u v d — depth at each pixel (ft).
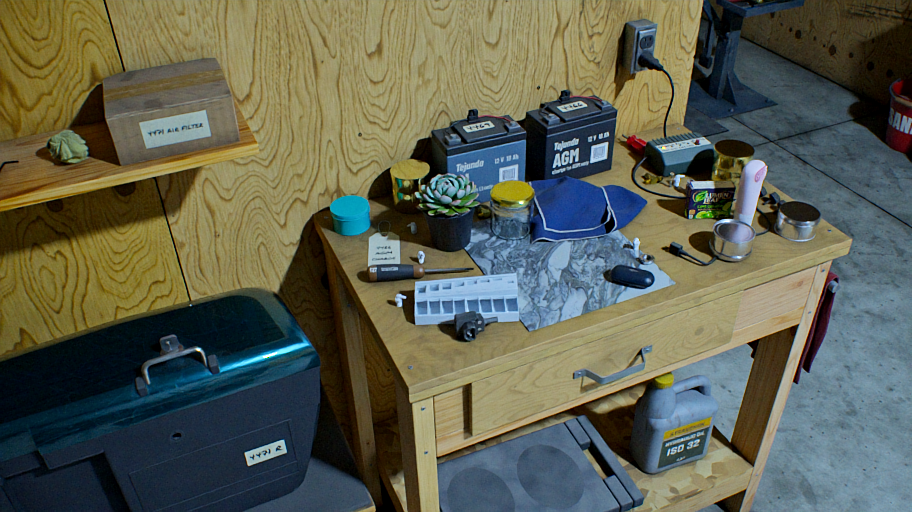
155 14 4.239
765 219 5.139
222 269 5.293
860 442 7.345
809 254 4.835
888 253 9.688
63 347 4.219
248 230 5.211
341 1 4.623
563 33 5.378
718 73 12.997
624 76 5.801
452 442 4.507
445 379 4.088
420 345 4.257
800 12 13.924
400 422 4.595
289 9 4.524
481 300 4.497
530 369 4.350
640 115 6.075
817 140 12.038
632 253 4.862
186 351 4.031
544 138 5.289
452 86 5.249
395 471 6.334
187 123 3.998
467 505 5.932
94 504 4.354
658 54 5.819
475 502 5.952
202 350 4.064
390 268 4.663
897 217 10.313
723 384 7.990
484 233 5.076
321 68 4.801
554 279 4.674
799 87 13.570
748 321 5.083
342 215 5.024
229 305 4.468
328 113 4.986
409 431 4.425
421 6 4.847
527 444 6.388
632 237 5.014
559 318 4.392
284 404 4.390
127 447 4.087
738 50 14.946
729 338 5.003
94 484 4.277
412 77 5.090
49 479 4.130
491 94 5.411
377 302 4.559
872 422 7.535
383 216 5.282
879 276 9.329
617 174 5.644
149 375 4.031
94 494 4.315
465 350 4.217
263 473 4.614
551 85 5.576
